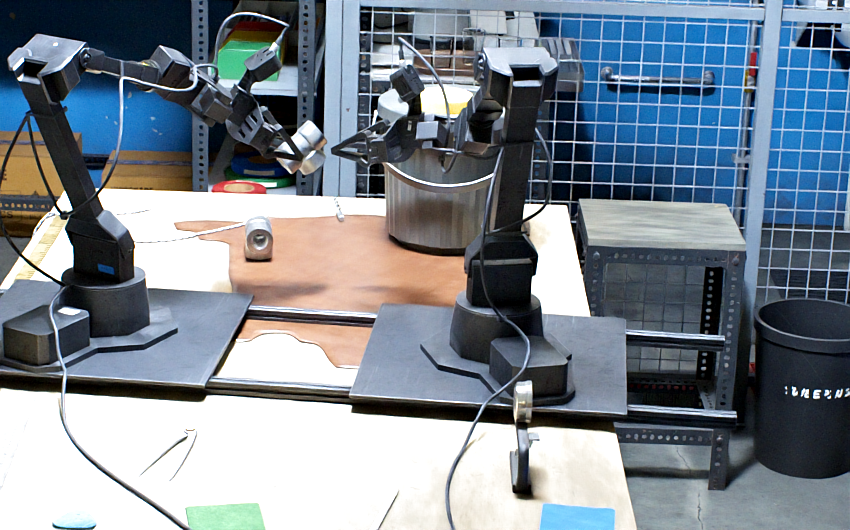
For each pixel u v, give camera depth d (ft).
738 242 14.090
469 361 8.906
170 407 8.561
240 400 8.666
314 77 15.341
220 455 8.087
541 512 7.662
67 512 7.496
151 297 9.677
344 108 15.103
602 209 14.775
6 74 20.966
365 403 8.664
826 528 14.109
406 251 10.799
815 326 15.411
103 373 8.682
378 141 9.402
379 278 10.334
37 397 8.615
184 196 11.700
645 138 21.144
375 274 10.396
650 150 21.186
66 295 9.040
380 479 7.917
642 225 14.411
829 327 15.374
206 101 9.472
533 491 7.859
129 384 8.745
